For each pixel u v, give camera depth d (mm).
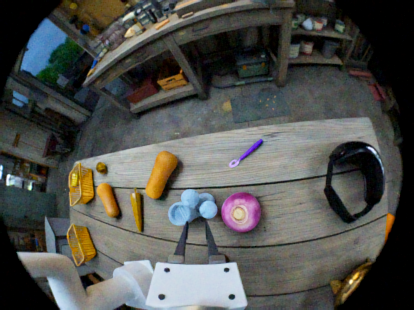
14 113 1433
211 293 84
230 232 285
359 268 98
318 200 229
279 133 303
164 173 338
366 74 695
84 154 2207
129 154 464
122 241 382
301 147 274
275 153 296
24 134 1821
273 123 1120
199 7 565
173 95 1376
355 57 739
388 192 462
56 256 134
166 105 1641
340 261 155
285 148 289
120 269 274
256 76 1304
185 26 661
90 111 2659
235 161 323
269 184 285
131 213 396
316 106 990
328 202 217
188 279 99
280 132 302
